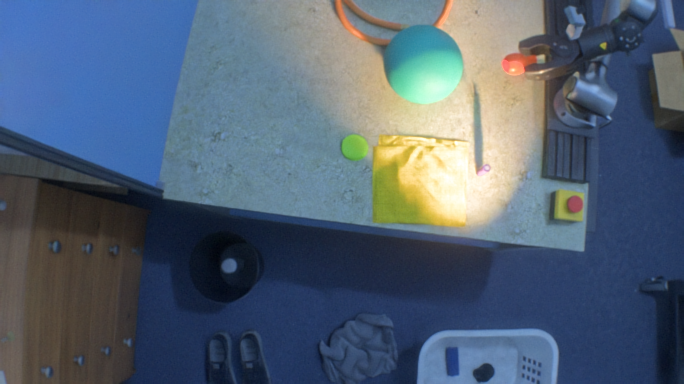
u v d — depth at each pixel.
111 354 1.518
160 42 0.993
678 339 1.556
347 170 1.107
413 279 1.804
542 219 1.088
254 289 1.806
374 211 1.092
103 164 0.831
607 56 0.947
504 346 1.763
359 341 1.742
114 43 0.794
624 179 1.840
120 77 0.843
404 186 1.096
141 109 0.960
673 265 1.791
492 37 1.144
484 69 1.134
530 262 1.805
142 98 0.956
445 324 1.781
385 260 1.814
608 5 0.955
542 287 1.792
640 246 1.804
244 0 1.164
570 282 1.792
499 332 1.522
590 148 1.066
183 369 1.770
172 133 1.123
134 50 0.878
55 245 1.113
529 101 1.123
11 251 1.011
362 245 1.821
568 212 1.035
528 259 1.806
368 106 1.125
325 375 1.763
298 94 1.130
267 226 1.834
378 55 1.140
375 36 1.146
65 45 0.641
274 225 1.834
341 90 1.130
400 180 1.098
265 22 1.155
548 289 1.791
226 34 1.153
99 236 1.406
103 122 0.808
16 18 0.509
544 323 1.775
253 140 1.118
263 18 1.156
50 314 1.135
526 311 1.782
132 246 1.663
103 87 0.786
